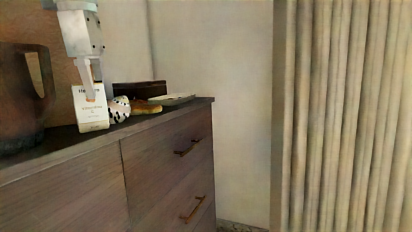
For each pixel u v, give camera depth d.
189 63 1.210
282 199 1.018
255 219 1.258
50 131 0.477
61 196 0.369
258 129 1.140
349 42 0.808
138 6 1.171
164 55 1.259
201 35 1.151
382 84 0.792
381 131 0.814
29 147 0.357
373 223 0.898
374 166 0.848
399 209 0.856
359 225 0.908
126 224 0.518
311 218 0.986
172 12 1.186
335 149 0.886
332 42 0.824
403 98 0.785
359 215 0.903
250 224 1.277
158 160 0.630
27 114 0.344
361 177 0.876
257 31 1.042
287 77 0.902
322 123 0.895
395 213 0.855
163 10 1.203
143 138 0.565
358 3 0.768
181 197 0.768
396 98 0.786
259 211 1.237
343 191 0.912
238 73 1.119
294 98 0.929
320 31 0.827
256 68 1.080
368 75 0.800
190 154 0.821
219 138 1.236
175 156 0.719
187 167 0.802
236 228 1.305
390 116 0.798
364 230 0.915
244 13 1.048
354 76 0.818
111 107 0.510
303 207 1.011
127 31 1.104
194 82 1.223
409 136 0.791
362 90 0.823
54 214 0.360
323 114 0.887
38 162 0.323
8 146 0.330
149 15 1.242
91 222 0.427
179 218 0.760
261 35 1.039
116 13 1.033
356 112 0.843
